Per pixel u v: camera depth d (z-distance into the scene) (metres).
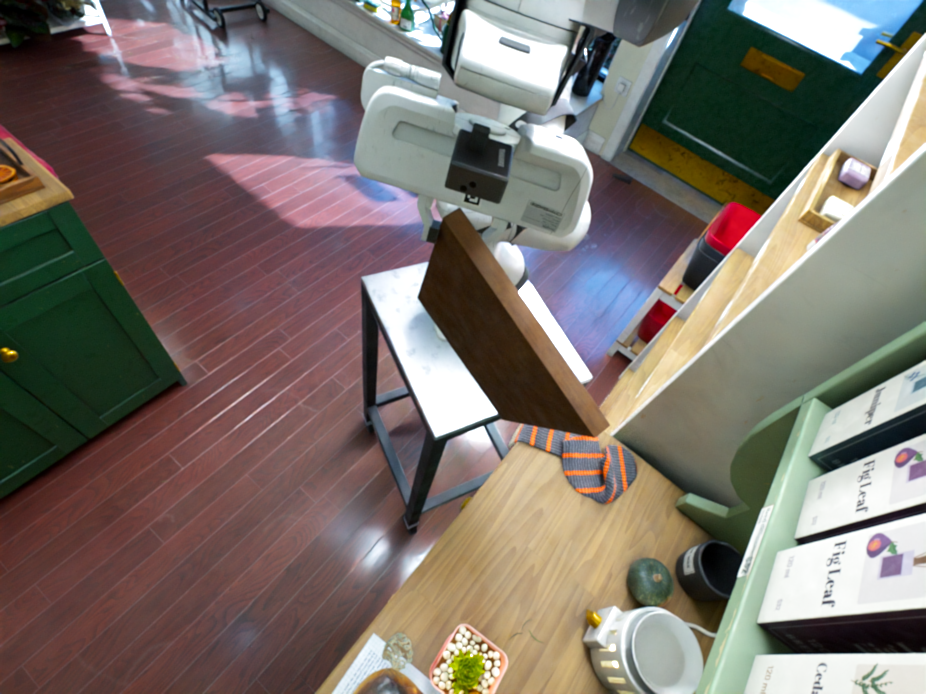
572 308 2.255
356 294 2.057
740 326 0.641
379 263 2.178
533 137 0.371
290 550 1.474
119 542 1.401
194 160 2.311
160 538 1.426
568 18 0.310
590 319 2.238
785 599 0.390
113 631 1.288
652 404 0.838
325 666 1.334
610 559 0.788
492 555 0.756
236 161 2.362
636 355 2.035
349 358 1.880
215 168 2.308
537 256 2.403
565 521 0.809
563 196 0.399
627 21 0.372
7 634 1.244
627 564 0.789
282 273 2.043
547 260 2.401
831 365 0.596
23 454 1.317
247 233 2.126
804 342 0.599
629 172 2.970
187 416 1.637
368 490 1.618
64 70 2.488
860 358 0.569
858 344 0.560
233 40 2.938
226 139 2.436
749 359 0.663
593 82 2.648
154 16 2.917
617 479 0.862
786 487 0.482
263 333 1.867
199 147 2.366
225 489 1.534
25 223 0.966
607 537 0.807
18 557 1.336
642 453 0.941
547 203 0.404
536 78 0.287
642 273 2.485
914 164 0.434
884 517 0.375
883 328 0.533
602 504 0.838
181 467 1.544
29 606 1.283
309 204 2.297
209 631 1.327
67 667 1.231
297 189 2.337
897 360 0.477
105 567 1.361
